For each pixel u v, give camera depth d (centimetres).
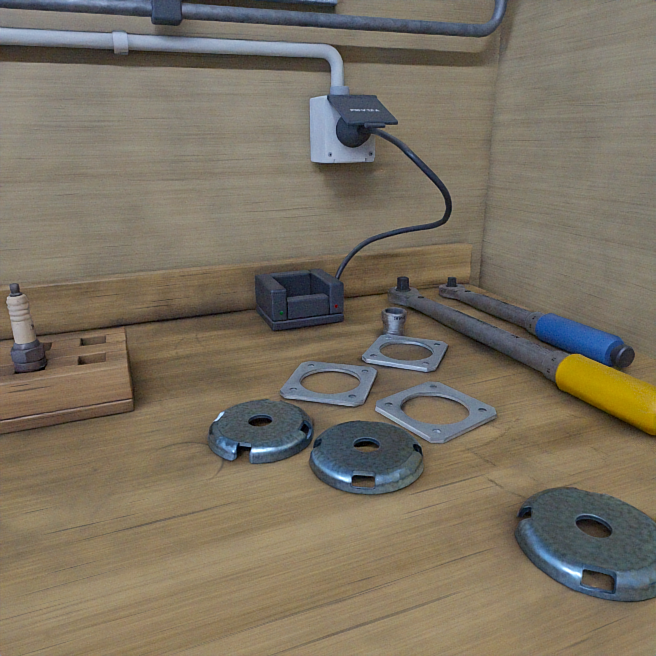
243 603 25.9
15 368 42.0
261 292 64.5
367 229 75.4
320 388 47.9
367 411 43.8
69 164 59.7
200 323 64.8
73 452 38.5
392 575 27.5
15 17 53.9
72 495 33.9
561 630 24.3
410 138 73.5
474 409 42.9
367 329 62.3
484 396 46.1
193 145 63.7
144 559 28.7
